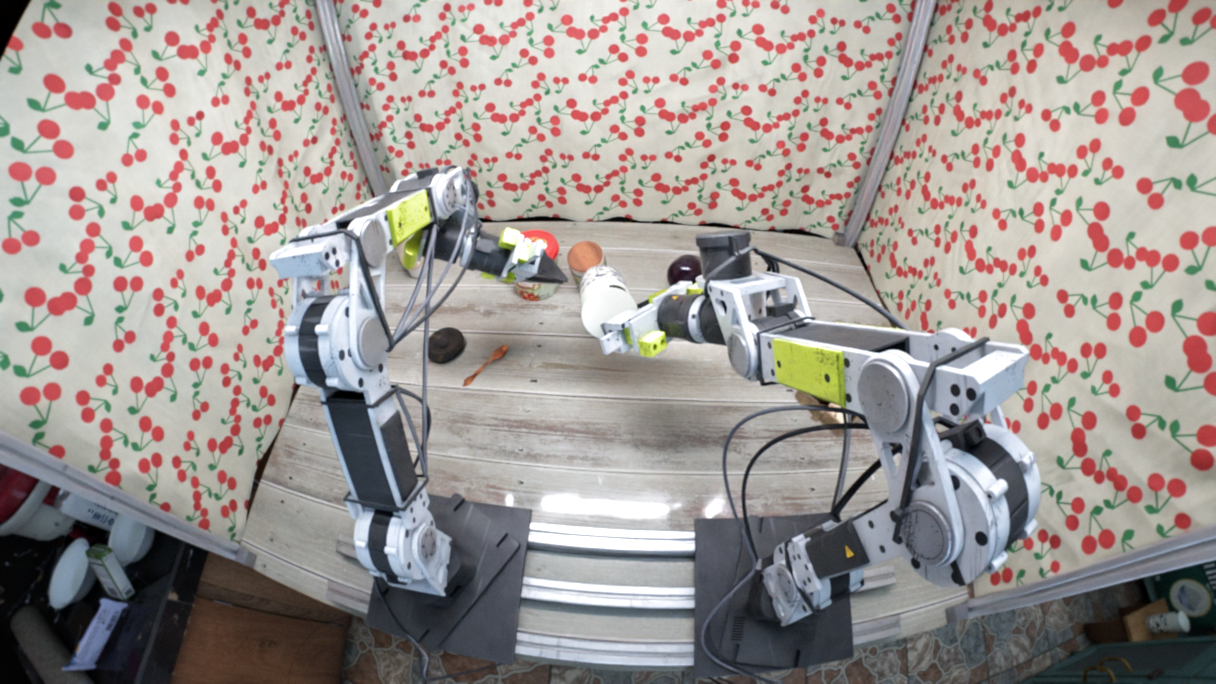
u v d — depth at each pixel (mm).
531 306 841
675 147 875
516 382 721
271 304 606
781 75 703
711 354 764
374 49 650
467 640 413
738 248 404
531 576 509
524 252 526
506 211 1029
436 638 402
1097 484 261
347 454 326
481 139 860
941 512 157
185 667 342
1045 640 765
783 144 831
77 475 186
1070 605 817
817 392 267
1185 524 140
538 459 628
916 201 703
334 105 689
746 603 446
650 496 592
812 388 273
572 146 873
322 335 259
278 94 522
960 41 453
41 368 165
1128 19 155
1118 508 223
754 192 942
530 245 530
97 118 192
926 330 687
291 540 493
